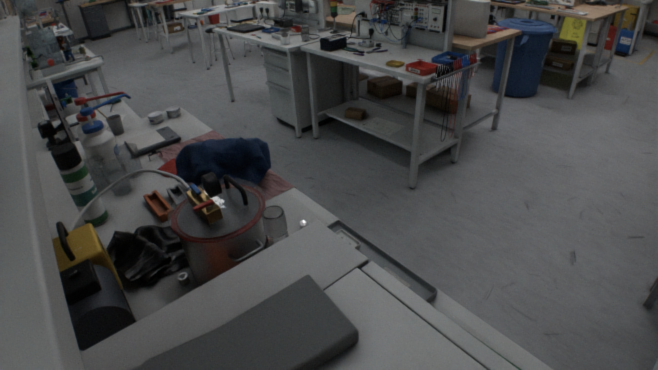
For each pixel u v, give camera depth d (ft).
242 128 11.658
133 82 16.725
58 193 3.661
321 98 11.014
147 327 1.212
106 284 2.078
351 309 1.235
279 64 10.302
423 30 8.112
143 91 15.471
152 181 3.732
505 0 13.264
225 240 2.221
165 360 1.039
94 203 3.065
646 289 5.621
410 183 8.341
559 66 12.849
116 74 18.214
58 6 26.065
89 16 26.224
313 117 10.350
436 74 6.786
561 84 13.509
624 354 4.755
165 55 20.588
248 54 19.249
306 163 9.640
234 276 1.386
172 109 5.043
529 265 6.319
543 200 7.785
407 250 6.824
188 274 2.648
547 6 11.914
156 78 16.912
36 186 0.558
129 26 30.157
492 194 8.073
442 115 9.893
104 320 1.933
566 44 14.271
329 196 8.368
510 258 6.491
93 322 1.893
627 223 6.983
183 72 17.353
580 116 11.136
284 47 9.312
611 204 7.511
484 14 8.061
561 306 5.560
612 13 11.634
